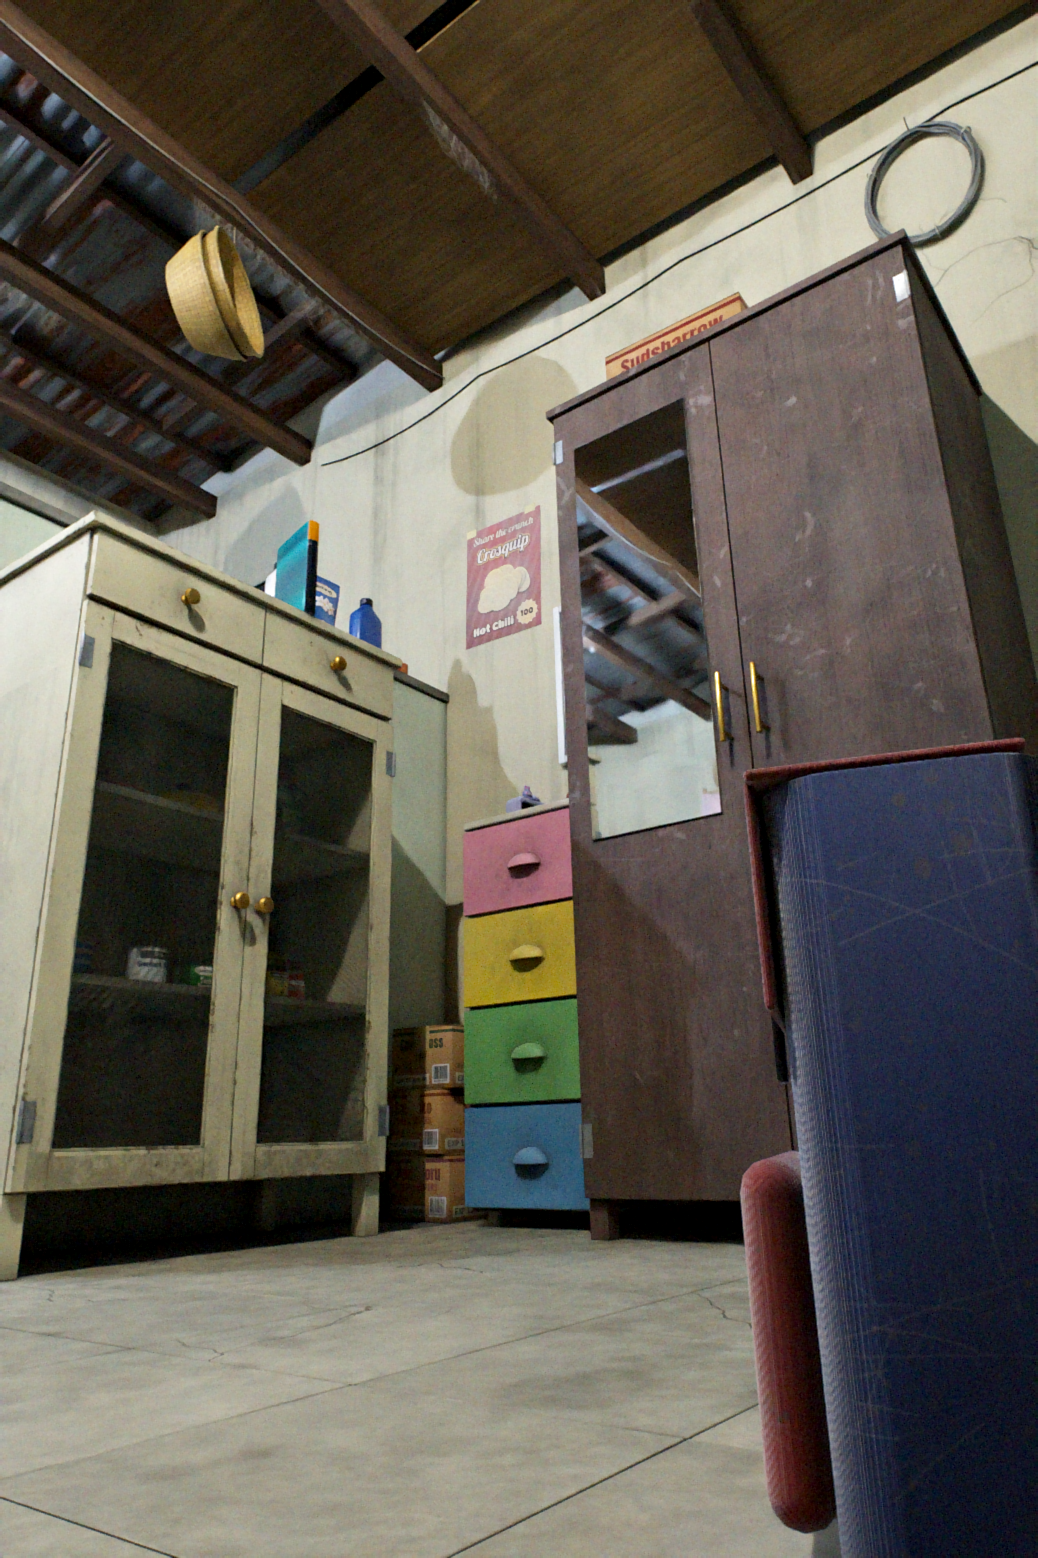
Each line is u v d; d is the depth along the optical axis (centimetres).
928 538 182.4
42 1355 96.3
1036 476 232.3
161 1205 213.5
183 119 283.1
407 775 305.9
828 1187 40.7
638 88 277.9
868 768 44.7
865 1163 40.0
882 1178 39.6
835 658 187.5
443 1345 96.2
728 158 298.5
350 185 303.9
